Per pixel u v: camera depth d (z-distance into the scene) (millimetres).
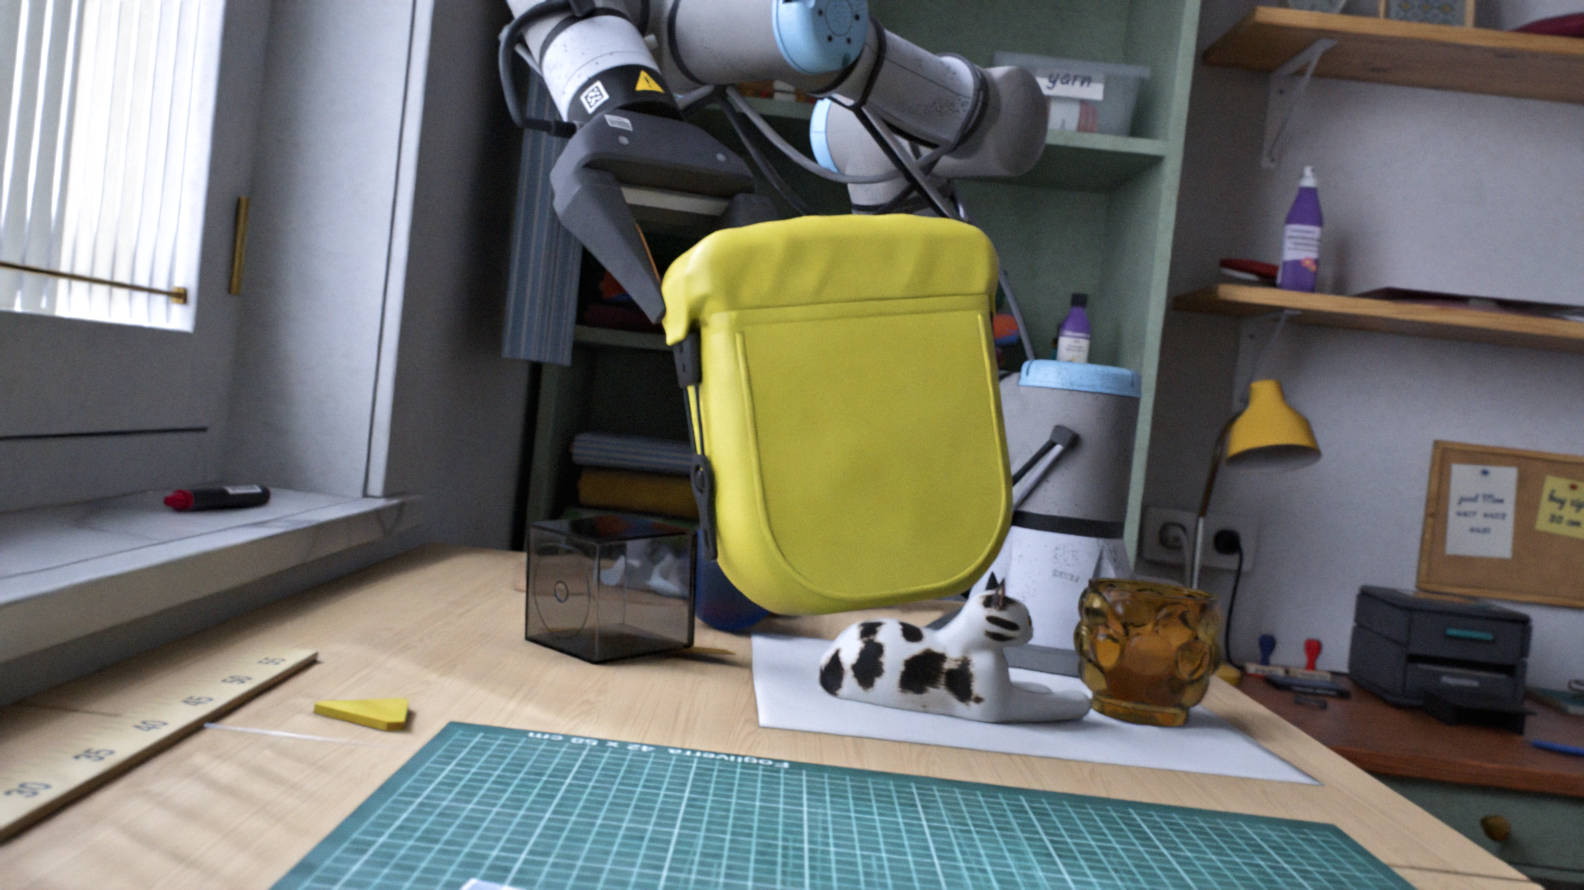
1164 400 2248
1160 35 1976
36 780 520
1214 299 2021
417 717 695
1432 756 1638
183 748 599
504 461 1822
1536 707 2081
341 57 1216
